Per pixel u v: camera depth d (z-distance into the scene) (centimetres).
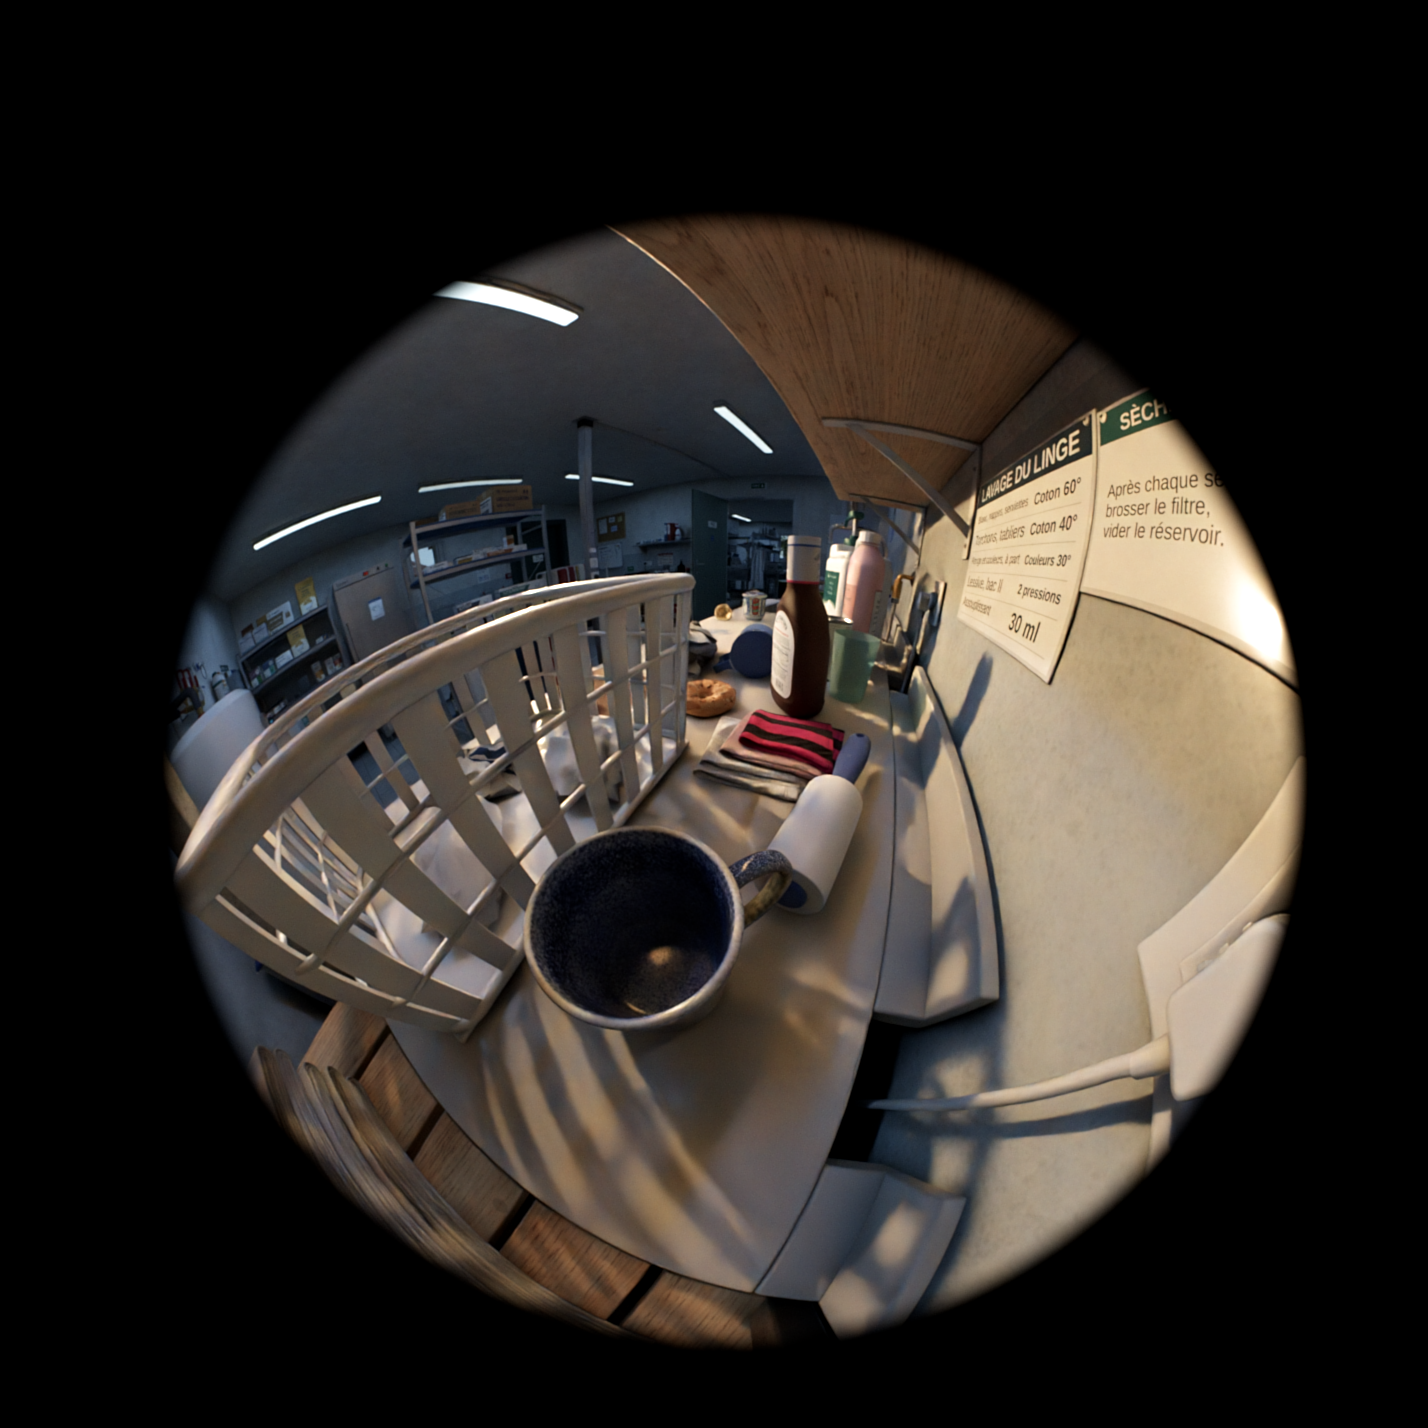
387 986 6.2
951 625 35.5
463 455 95.4
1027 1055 6.2
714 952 17.1
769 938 19.0
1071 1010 5.4
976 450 17.4
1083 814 8.9
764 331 7.4
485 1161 5.6
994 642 21.1
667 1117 10.0
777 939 18.9
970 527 24.7
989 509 18.8
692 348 55.1
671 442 185.4
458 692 27.9
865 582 45.4
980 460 17.7
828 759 33.1
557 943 11.8
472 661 8.8
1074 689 10.4
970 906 14.5
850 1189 6.1
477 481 144.9
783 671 38.8
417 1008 8.0
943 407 12.3
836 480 49.6
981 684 24.2
